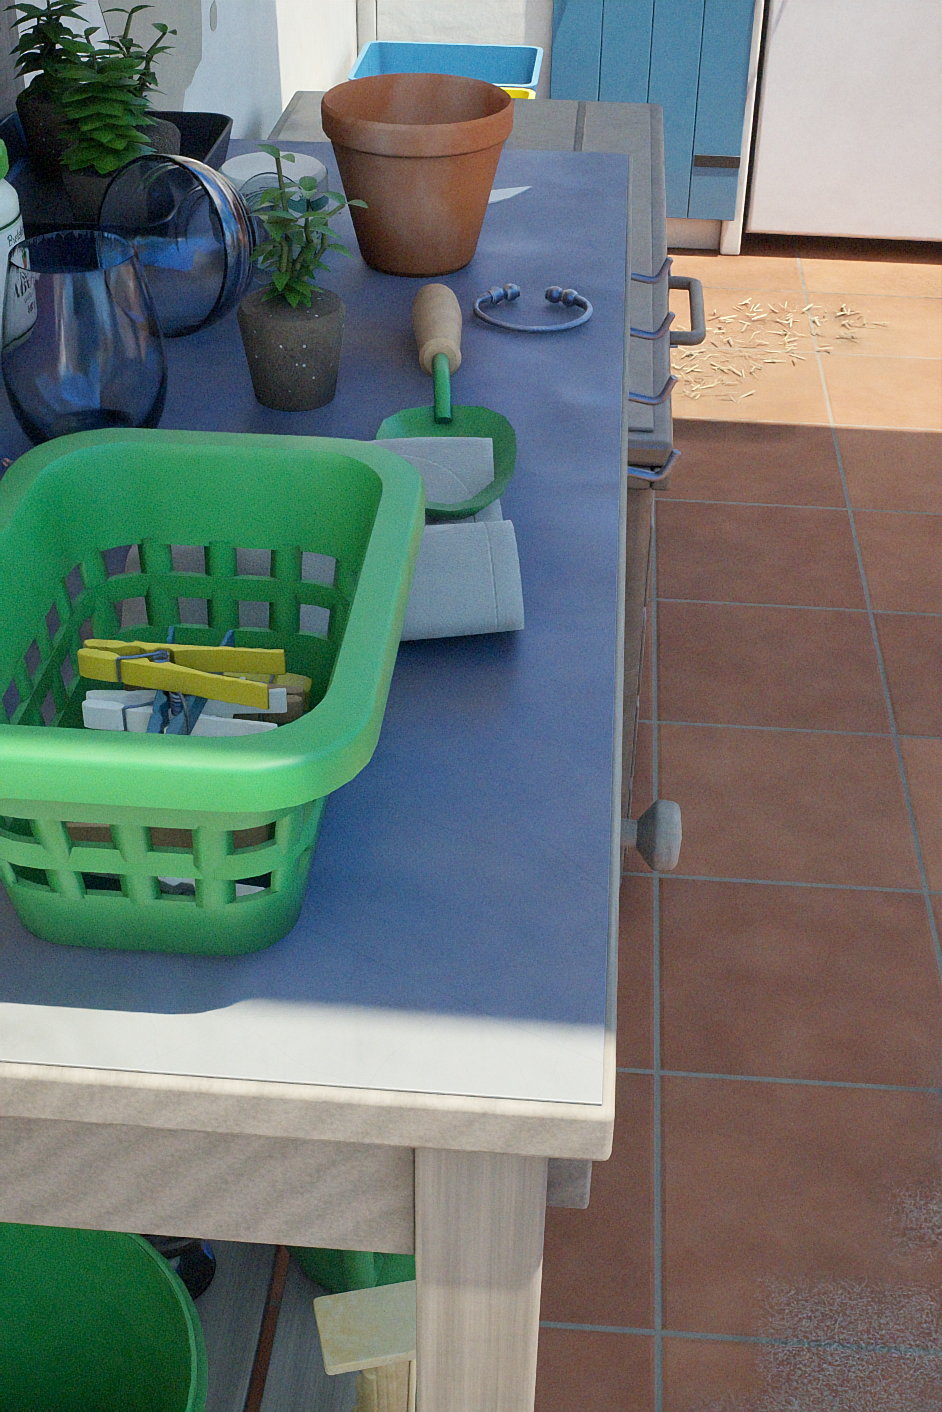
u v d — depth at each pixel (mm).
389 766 694
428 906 626
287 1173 602
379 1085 555
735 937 1890
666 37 3349
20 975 594
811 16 3321
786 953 1870
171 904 575
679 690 2281
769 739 2193
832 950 1875
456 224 1106
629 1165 1629
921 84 3374
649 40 3354
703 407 2993
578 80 3407
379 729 549
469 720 721
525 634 776
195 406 965
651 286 1882
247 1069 560
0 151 975
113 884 619
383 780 687
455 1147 561
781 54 3365
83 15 1652
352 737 526
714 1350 1465
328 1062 563
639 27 3342
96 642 627
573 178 1300
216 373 1002
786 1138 1658
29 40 1233
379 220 1102
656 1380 1441
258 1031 574
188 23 2059
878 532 2638
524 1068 562
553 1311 1495
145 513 692
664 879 1968
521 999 588
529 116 2396
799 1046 1757
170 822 547
